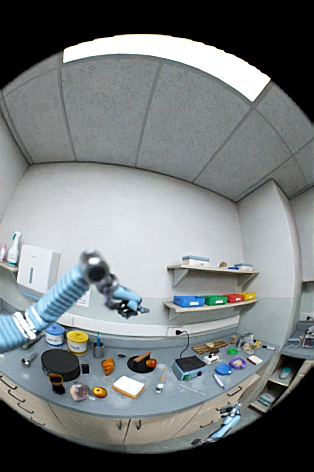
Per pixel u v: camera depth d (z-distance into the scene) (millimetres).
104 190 952
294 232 583
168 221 989
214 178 993
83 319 690
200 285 919
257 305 747
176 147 771
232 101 253
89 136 701
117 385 306
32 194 824
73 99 347
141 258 884
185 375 371
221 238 1063
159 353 664
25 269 589
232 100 246
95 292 776
